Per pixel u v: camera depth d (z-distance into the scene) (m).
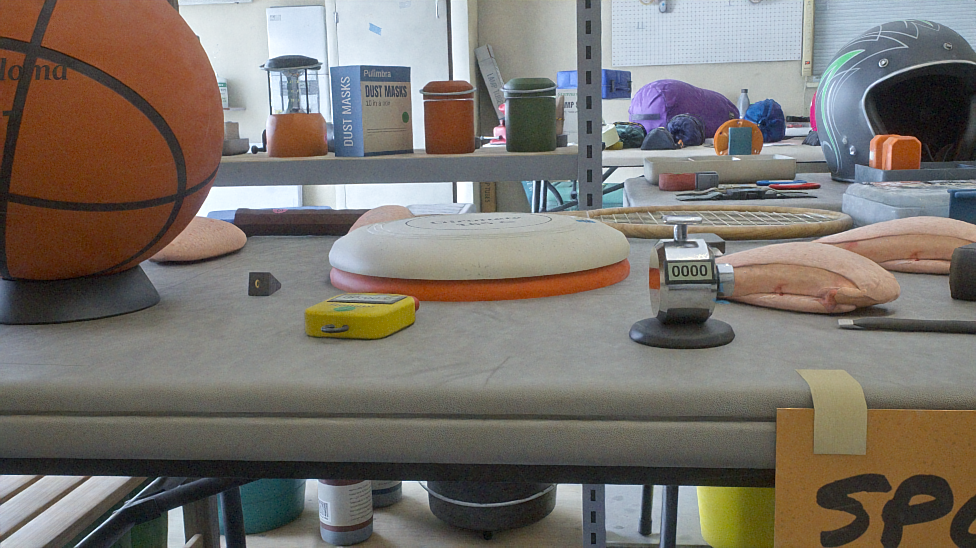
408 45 5.921
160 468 0.534
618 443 0.483
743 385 0.479
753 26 6.142
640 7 6.180
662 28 6.186
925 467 0.465
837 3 6.102
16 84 0.595
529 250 0.720
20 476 1.290
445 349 0.567
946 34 1.551
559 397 0.486
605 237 0.773
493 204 6.354
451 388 0.494
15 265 0.656
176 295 0.769
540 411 0.488
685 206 1.187
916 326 0.576
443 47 5.898
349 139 1.640
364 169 1.587
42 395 0.520
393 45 5.932
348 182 1.593
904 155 1.367
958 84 1.603
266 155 1.817
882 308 0.646
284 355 0.564
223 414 0.510
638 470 0.502
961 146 1.606
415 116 5.988
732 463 0.479
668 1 6.154
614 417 0.486
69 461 0.539
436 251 0.720
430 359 0.545
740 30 6.156
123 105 0.624
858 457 0.468
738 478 0.496
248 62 6.289
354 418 0.501
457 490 1.763
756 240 0.986
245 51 6.279
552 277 0.723
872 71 1.563
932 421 0.461
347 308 0.607
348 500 1.771
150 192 0.655
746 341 0.566
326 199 6.380
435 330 0.618
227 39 6.280
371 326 0.594
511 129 1.634
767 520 1.885
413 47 5.919
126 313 0.699
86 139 0.613
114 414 0.518
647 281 0.771
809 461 0.471
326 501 1.779
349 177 1.592
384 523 1.883
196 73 0.680
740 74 6.200
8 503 1.201
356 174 1.590
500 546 1.769
